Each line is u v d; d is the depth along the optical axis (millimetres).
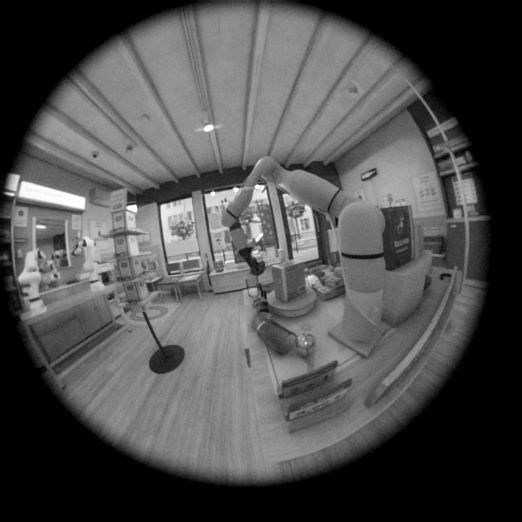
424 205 858
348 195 242
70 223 944
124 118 724
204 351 956
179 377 625
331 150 2186
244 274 2425
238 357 865
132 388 395
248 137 1664
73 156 640
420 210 948
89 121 453
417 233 239
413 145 700
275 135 1751
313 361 188
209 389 544
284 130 1534
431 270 228
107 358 583
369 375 99
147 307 796
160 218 2770
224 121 1350
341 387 76
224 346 1022
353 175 2270
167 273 2583
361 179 2033
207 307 1917
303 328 307
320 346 223
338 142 1861
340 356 173
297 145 2037
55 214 658
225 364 793
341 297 396
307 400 77
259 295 601
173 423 240
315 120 1311
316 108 1117
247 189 503
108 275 1575
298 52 375
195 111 1064
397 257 195
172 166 2107
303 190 306
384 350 127
